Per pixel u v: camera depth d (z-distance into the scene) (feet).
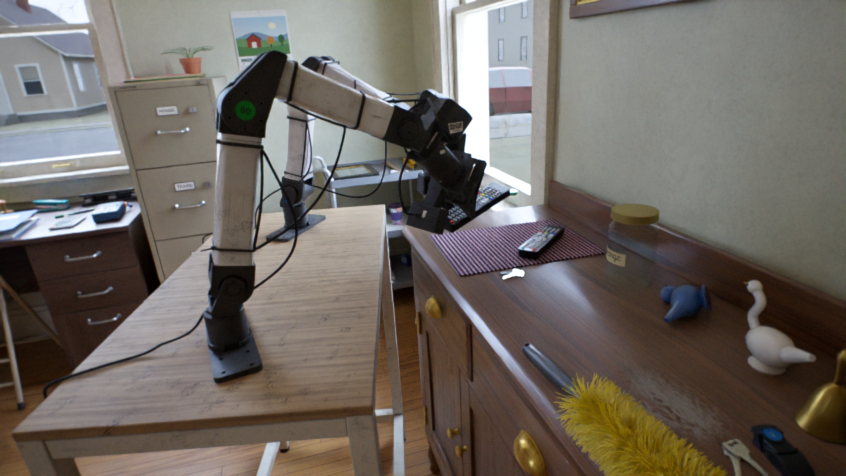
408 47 9.046
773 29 2.524
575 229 4.163
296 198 4.146
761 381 2.173
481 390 3.057
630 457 1.609
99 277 6.931
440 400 4.463
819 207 2.440
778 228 2.676
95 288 6.964
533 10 4.697
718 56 2.875
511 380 2.564
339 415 2.082
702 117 3.060
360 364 2.363
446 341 3.709
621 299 2.966
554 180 4.664
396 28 8.874
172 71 8.080
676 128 3.283
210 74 8.259
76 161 8.217
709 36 2.913
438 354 4.263
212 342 2.484
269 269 3.535
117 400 2.194
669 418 1.995
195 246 7.114
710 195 3.095
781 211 2.643
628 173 3.832
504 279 3.324
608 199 4.132
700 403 2.066
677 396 2.114
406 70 9.175
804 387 2.115
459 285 3.277
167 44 7.931
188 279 3.445
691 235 3.300
